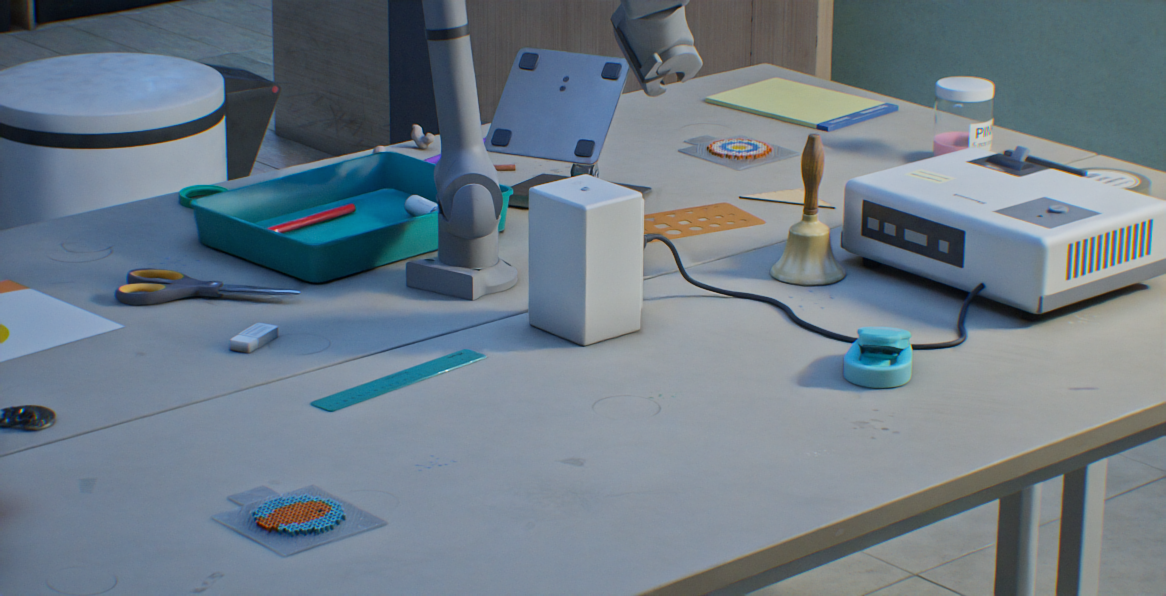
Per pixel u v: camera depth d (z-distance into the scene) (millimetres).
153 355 2889
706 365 2875
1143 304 3064
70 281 3106
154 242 3239
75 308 3018
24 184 4009
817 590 4129
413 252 3187
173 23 7373
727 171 3526
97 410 2744
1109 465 4588
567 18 5396
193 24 7365
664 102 3832
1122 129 4994
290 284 3103
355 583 2376
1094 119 5037
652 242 3254
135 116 3966
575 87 3329
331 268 3103
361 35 6061
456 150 3050
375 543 2453
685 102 3833
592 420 2730
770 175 3511
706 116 3767
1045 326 2995
